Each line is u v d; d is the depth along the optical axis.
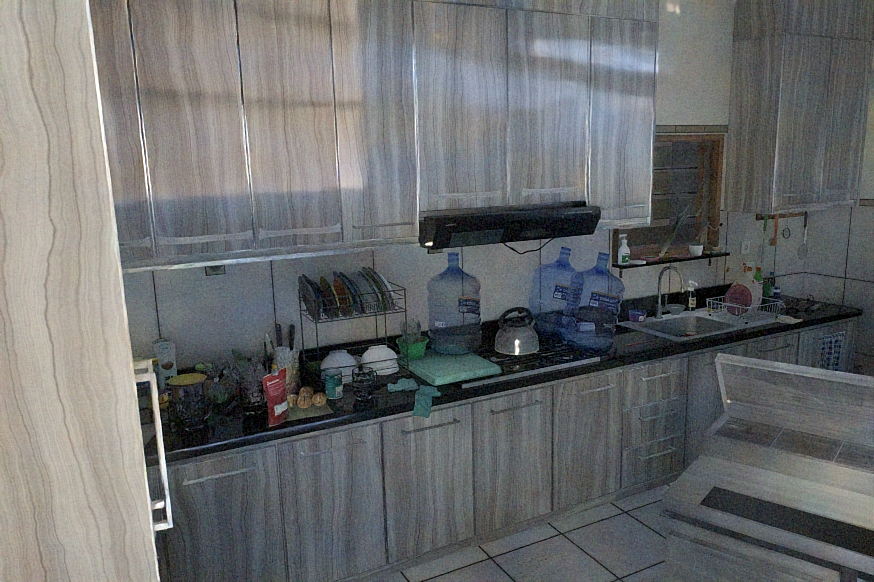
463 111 2.943
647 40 3.350
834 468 1.834
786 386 2.035
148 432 2.493
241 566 2.530
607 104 3.299
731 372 2.124
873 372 4.415
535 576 2.851
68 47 0.628
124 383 0.697
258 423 2.552
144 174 2.398
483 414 2.934
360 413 2.634
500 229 2.995
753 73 3.991
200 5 2.394
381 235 2.858
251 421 2.575
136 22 2.311
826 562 1.605
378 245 2.882
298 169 2.649
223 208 2.542
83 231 0.658
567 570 2.886
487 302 3.579
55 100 0.630
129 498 0.718
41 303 0.651
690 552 1.808
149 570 0.740
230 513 2.476
